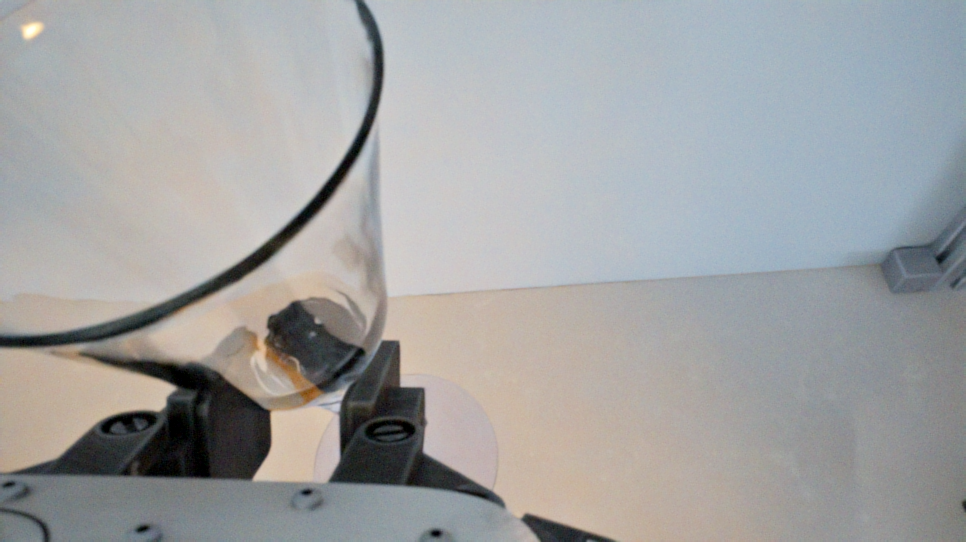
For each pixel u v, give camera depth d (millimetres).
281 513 84
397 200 474
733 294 565
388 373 149
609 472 495
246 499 88
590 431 512
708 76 389
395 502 89
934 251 542
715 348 541
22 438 541
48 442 538
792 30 364
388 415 143
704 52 374
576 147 435
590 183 466
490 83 387
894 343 533
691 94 400
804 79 393
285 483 94
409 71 378
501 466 503
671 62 379
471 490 112
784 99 406
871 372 522
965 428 494
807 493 478
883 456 488
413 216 491
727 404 516
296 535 79
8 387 567
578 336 555
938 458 485
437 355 555
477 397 533
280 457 518
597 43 366
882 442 493
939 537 457
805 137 435
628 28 359
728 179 468
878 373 521
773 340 541
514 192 472
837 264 568
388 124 412
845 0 349
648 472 493
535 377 539
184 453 127
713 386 524
